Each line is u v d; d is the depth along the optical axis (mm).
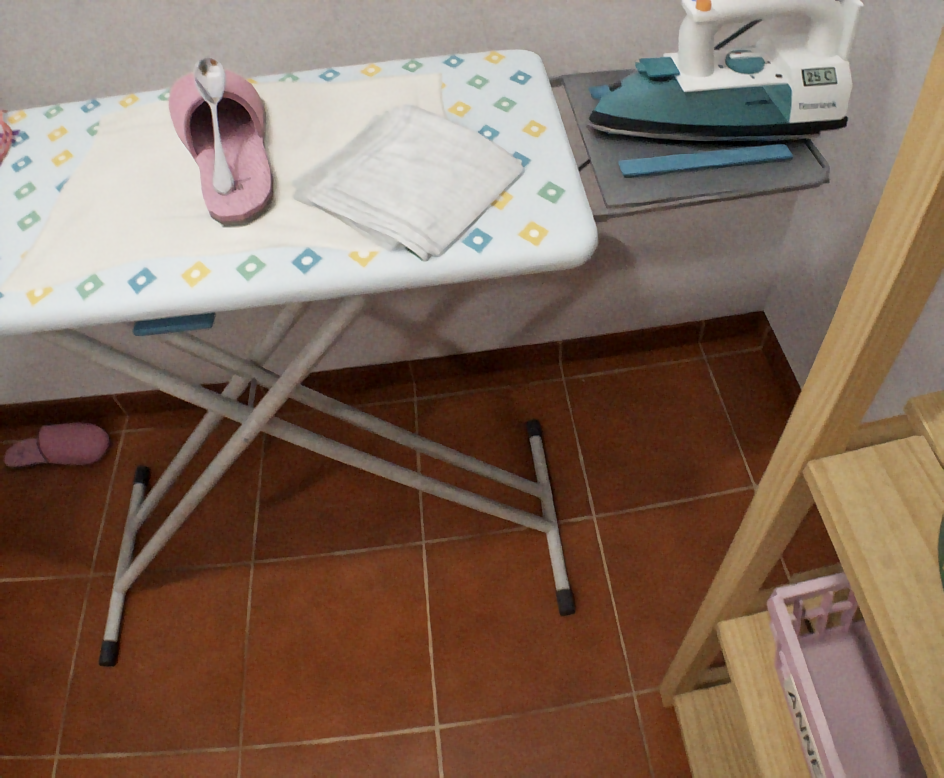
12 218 642
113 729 1029
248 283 581
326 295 595
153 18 935
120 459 1415
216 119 645
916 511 466
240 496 1364
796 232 1413
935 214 339
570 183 671
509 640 1170
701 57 690
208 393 883
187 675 1105
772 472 563
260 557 1272
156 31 949
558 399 1541
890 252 369
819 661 716
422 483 1104
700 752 952
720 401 1530
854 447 526
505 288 1426
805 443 497
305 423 1494
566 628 1185
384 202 626
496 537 1311
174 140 731
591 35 1078
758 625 752
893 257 367
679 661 947
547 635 1176
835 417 465
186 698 1077
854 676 701
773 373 1577
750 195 678
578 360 1614
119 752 1003
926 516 463
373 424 1098
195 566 1253
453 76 815
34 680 1074
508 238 617
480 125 742
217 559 1265
